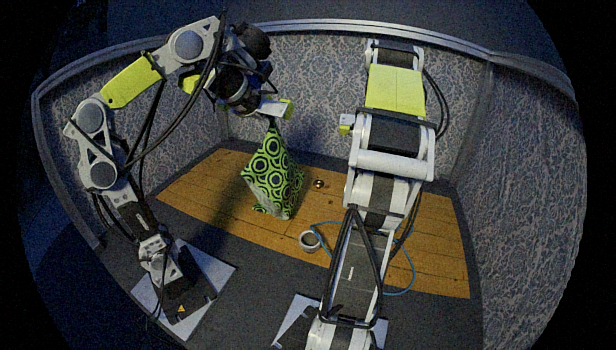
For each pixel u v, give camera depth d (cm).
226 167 83.0
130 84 17.8
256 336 33.3
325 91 75.6
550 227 17.8
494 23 49.6
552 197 18.7
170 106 69.1
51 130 26.2
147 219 26.7
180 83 24.2
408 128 18.3
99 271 111.9
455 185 70.5
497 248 35.6
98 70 36.8
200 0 94.8
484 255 40.6
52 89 22.1
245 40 25.8
